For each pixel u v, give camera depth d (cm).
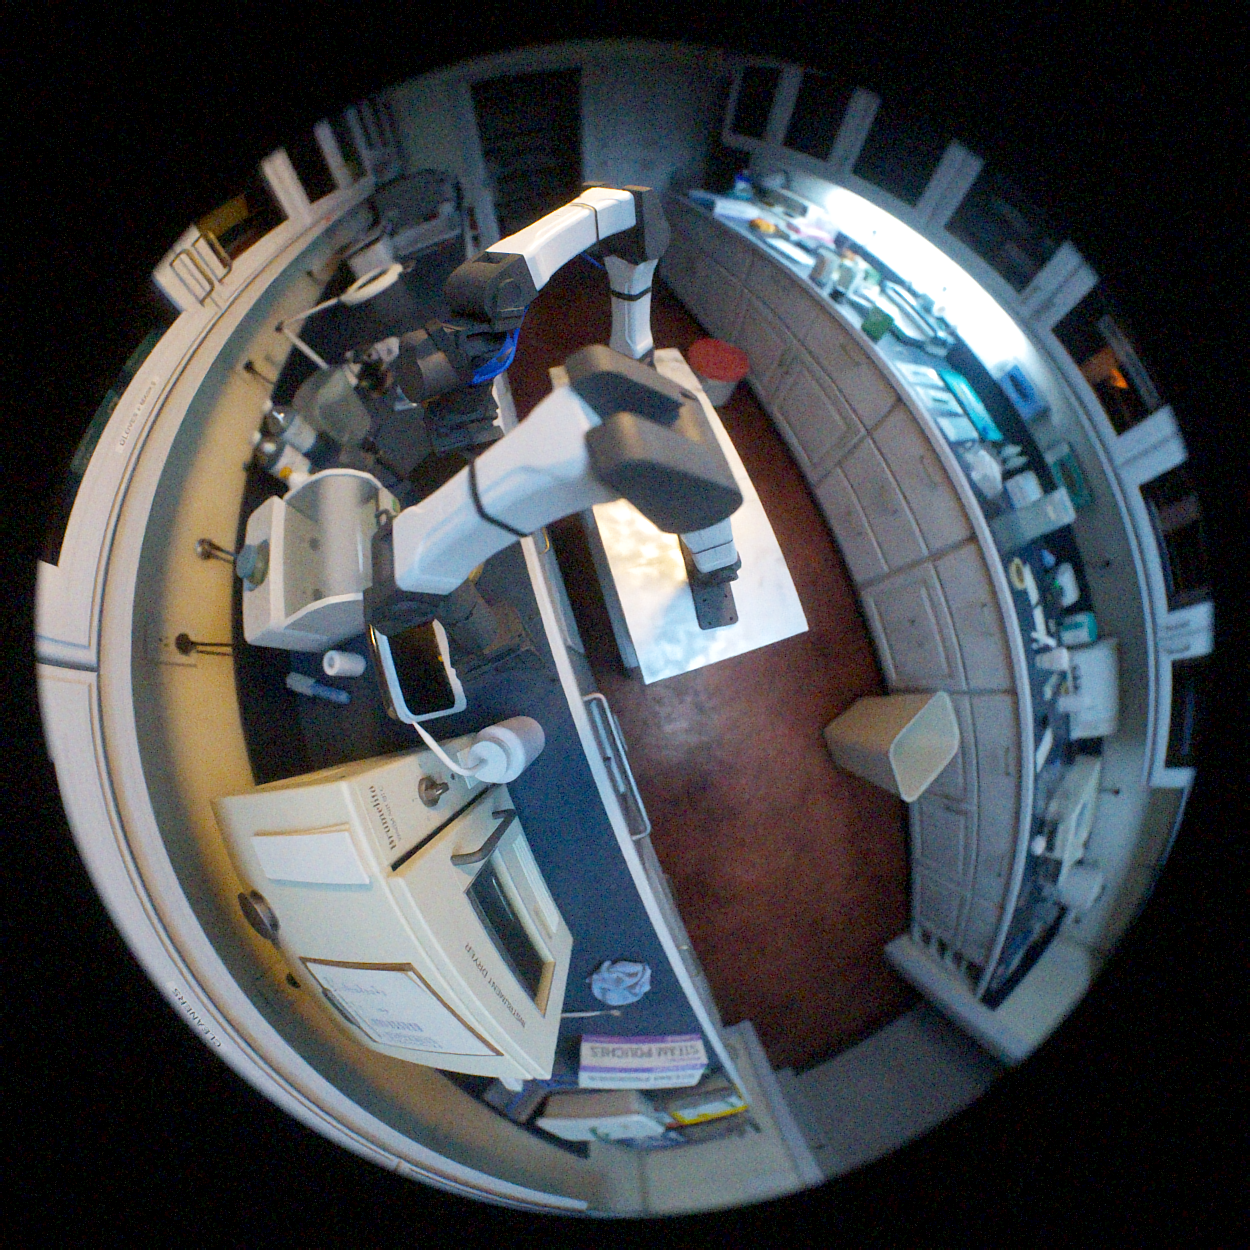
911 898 121.4
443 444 34.1
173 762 17.8
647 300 38.4
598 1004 43.9
